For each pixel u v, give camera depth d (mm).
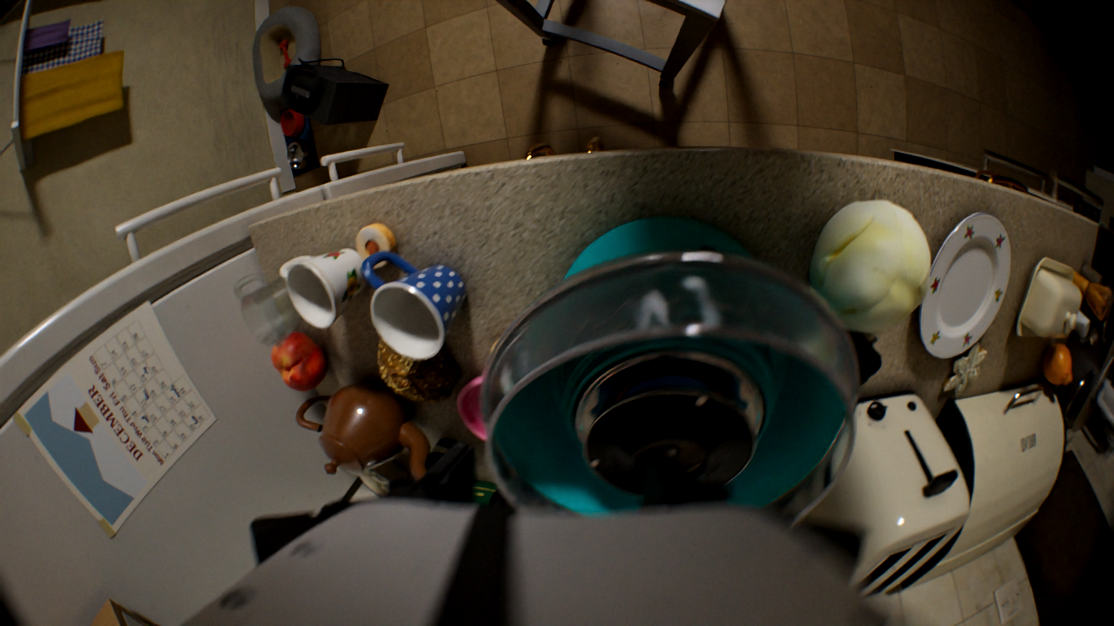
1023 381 186
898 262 158
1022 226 135
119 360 228
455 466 110
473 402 437
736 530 51
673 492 95
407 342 340
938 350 232
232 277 421
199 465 328
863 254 177
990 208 156
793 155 229
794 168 233
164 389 294
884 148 774
